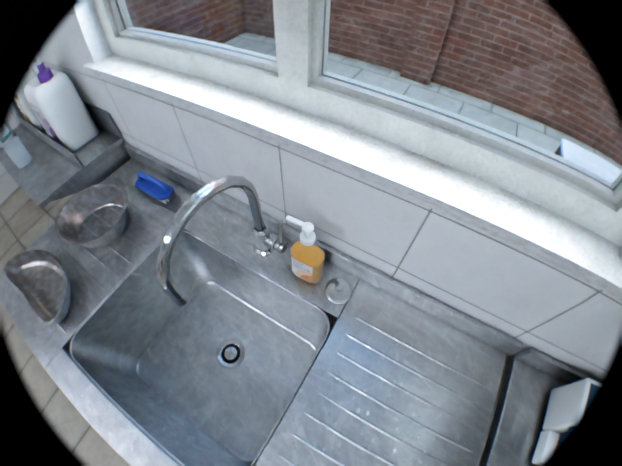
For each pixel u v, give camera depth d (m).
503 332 0.588
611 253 0.356
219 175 0.747
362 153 0.457
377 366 0.600
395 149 0.465
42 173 0.809
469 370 0.594
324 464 0.495
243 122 0.504
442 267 0.545
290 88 0.496
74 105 0.791
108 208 0.830
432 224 0.479
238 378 0.846
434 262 0.547
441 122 0.414
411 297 0.650
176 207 0.837
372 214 0.541
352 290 0.701
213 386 0.829
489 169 0.411
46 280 0.685
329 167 0.510
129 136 0.877
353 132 0.488
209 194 0.452
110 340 0.724
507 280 0.475
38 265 0.709
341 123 0.495
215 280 1.001
